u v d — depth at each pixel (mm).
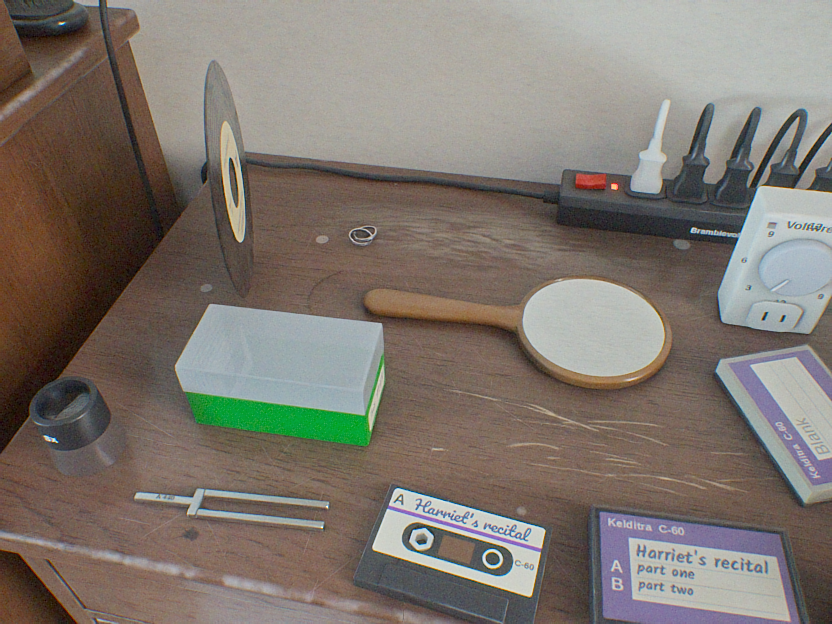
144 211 738
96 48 600
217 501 436
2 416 574
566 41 614
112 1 676
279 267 596
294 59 679
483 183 683
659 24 588
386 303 547
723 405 485
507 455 458
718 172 668
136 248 733
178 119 755
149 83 731
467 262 598
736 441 463
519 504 432
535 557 397
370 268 594
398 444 465
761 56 589
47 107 577
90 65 595
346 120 713
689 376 504
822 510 427
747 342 527
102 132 652
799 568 401
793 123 622
